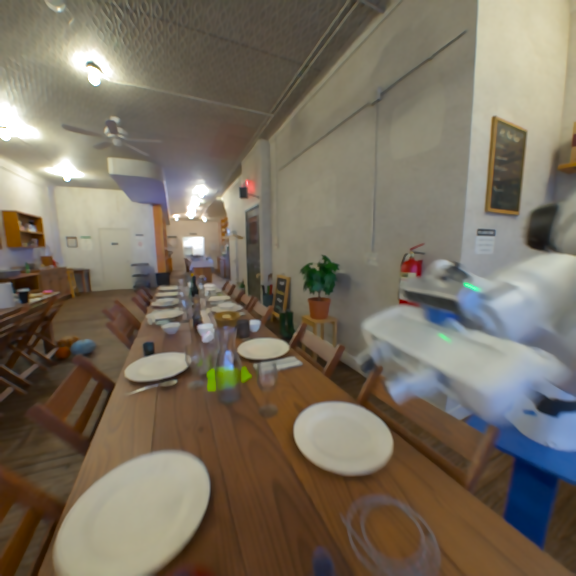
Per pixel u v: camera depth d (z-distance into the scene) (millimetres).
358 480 562
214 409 828
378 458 600
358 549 426
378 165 2187
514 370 199
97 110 3404
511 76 1601
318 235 3173
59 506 598
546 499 677
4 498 535
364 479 565
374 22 2073
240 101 3280
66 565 380
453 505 498
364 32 2181
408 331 311
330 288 2660
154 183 5993
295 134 3551
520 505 727
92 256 7888
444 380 244
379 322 361
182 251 16404
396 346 295
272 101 3289
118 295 7215
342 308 2812
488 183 1612
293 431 724
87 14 1977
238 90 3048
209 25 2129
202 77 2799
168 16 2030
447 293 255
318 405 813
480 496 1248
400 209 2009
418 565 399
